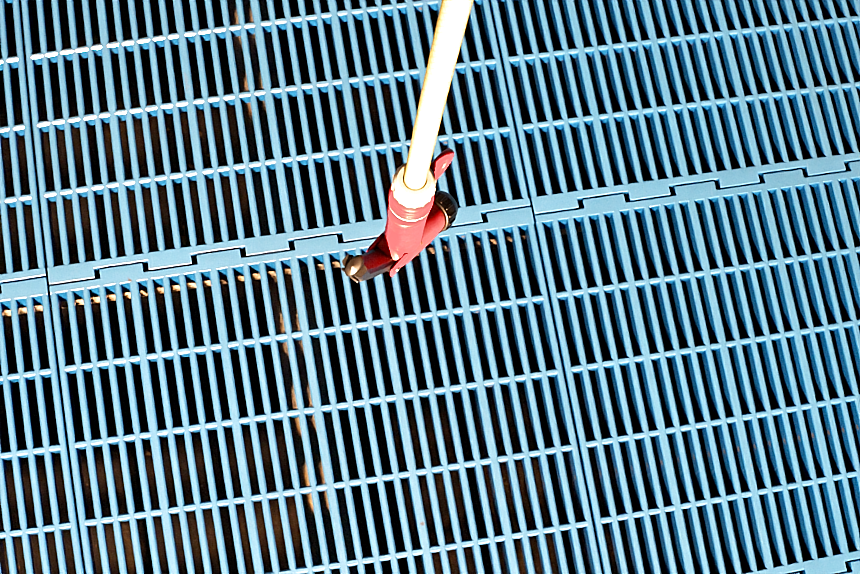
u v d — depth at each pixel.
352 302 1.611
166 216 1.928
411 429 1.884
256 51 1.780
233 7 1.792
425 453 1.576
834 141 1.711
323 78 1.992
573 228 1.650
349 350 1.903
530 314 1.623
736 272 1.654
